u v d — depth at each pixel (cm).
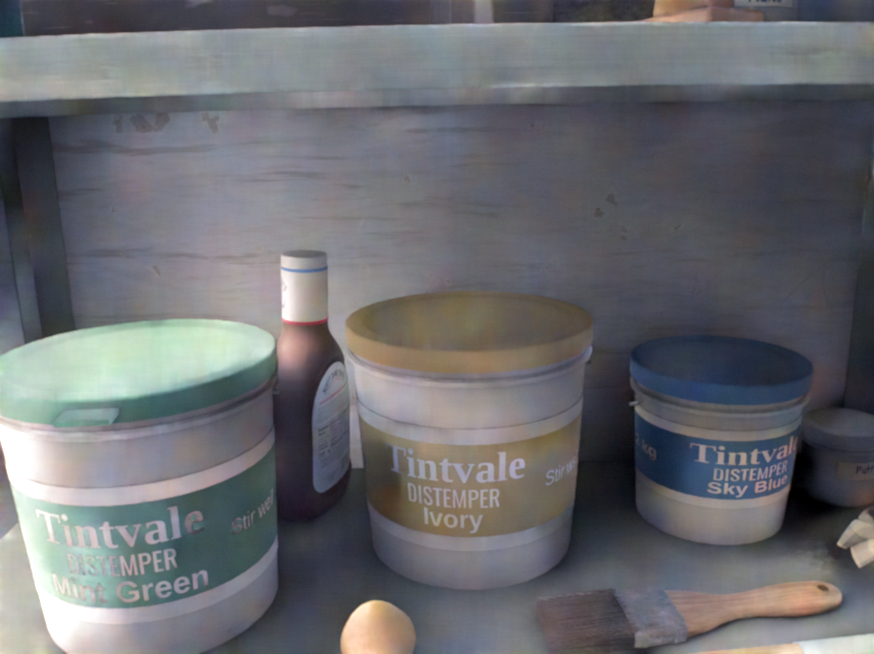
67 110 53.7
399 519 60.8
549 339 56.6
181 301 79.0
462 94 43.3
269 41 34.8
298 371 67.5
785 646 49.8
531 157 76.4
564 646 52.1
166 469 48.9
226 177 76.1
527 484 58.6
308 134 75.3
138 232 77.2
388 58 35.1
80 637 52.1
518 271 79.2
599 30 35.1
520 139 75.9
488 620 56.6
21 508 51.4
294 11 45.6
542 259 78.9
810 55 35.5
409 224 77.7
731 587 59.7
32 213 75.0
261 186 76.4
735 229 78.6
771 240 79.0
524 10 46.4
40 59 34.7
